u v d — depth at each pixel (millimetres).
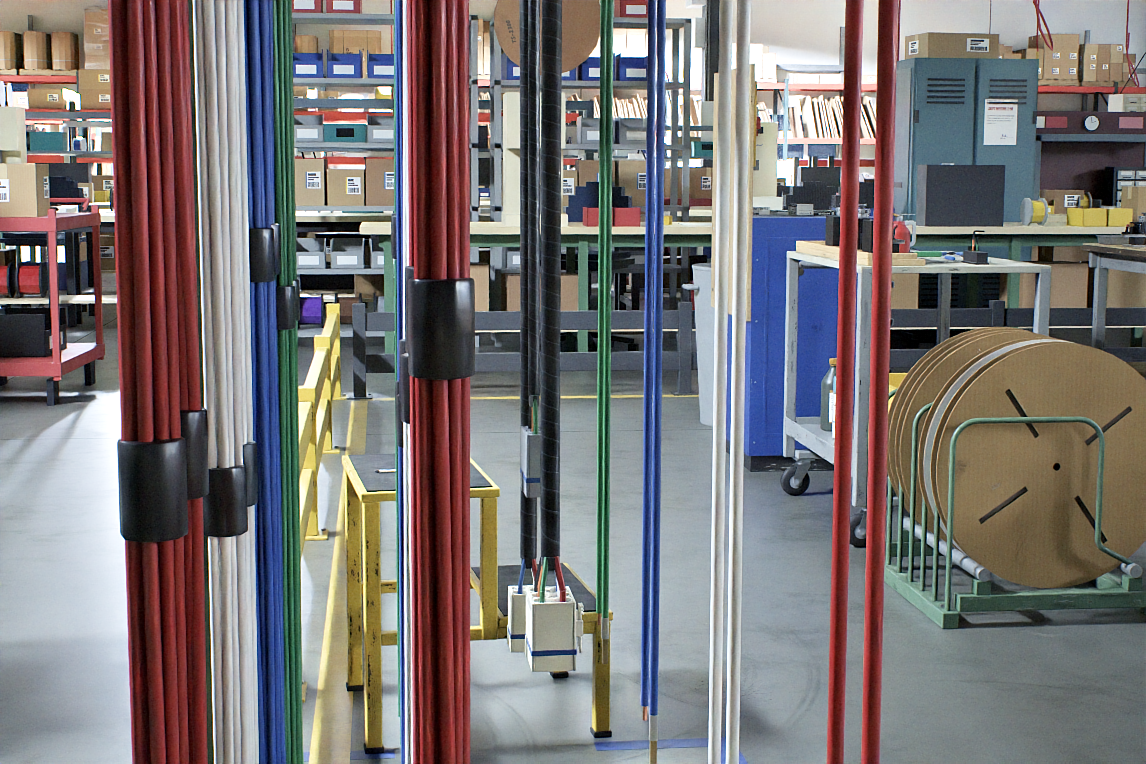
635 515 5324
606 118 748
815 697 3496
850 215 360
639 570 4595
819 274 6024
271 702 609
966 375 4097
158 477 314
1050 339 4110
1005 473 4040
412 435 363
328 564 4650
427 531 323
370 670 3127
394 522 5204
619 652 3816
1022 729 3302
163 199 312
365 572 3103
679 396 8109
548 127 880
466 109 317
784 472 5639
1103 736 3263
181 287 352
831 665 374
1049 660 3767
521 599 1070
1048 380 4023
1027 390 4020
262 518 602
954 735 3265
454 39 314
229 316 453
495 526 3147
